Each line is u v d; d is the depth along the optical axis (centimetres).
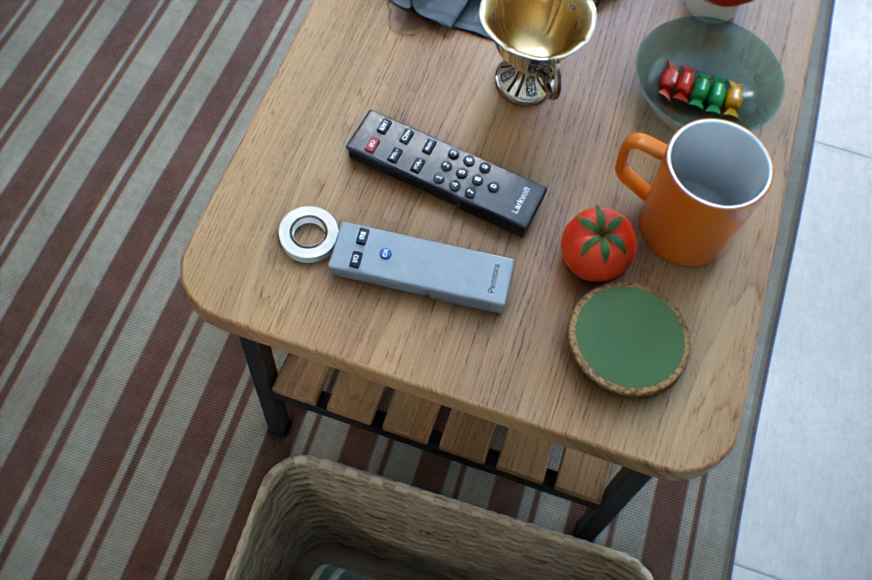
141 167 127.1
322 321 72.9
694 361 72.6
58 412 111.3
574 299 74.6
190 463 109.2
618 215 73.5
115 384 113.2
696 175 77.6
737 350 73.2
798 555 107.9
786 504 110.6
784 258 124.7
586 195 79.1
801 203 128.6
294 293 73.9
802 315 121.8
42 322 116.4
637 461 69.1
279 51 137.0
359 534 98.9
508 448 94.6
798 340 120.2
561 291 74.9
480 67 84.8
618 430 69.9
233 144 129.4
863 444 114.3
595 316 71.8
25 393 112.2
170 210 124.3
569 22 79.5
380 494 86.8
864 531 109.5
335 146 80.3
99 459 109.0
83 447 109.6
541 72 77.4
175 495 107.5
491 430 95.4
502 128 81.8
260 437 110.9
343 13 87.0
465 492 108.9
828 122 136.0
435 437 96.1
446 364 71.7
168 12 139.5
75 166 126.8
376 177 79.1
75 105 131.3
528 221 75.6
